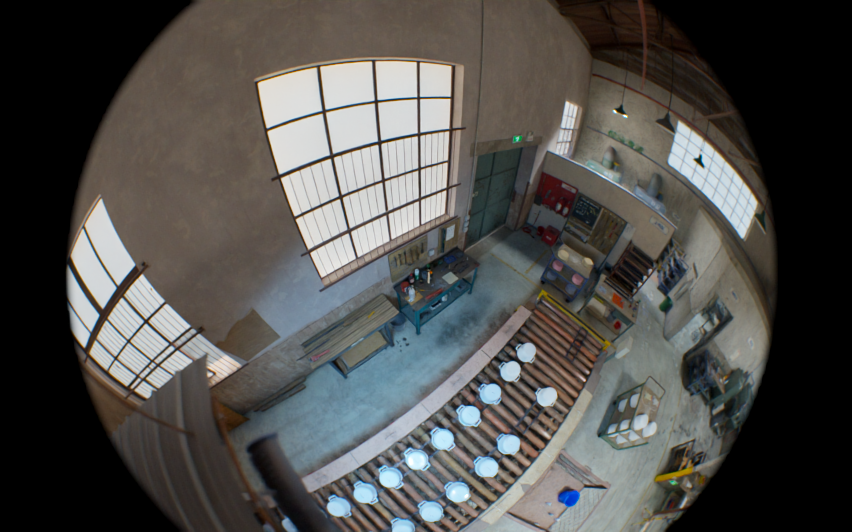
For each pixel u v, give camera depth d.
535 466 1.612
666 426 1.677
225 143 0.966
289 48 0.798
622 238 3.931
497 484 1.549
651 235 3.188
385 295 3.483
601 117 4.692
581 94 4.137
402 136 2.018
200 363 0.567
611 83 3.491
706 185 2.246
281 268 1.957
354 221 2.499
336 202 2.186
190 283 1.232
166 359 1.131
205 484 0.194
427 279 3.615
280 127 1.325
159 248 0.859
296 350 2.735
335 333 2.884
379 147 1.951
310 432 2.545
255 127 1.072
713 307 2.889
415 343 3.728
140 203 0.559
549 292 4.436
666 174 3.648
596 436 2.216
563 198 4.861
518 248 5.443
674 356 2.739
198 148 0.811
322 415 2.773
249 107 0.934
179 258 1.063
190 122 0.636
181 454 0.216
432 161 2.732
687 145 2.330
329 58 1.059
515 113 2.907
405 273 3.481
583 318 3.913
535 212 5.824
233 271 1.561
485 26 1.462
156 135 0.436
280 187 1.523
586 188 4.198
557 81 3.033
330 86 1.359
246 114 0.953
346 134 1.786
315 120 1.497
